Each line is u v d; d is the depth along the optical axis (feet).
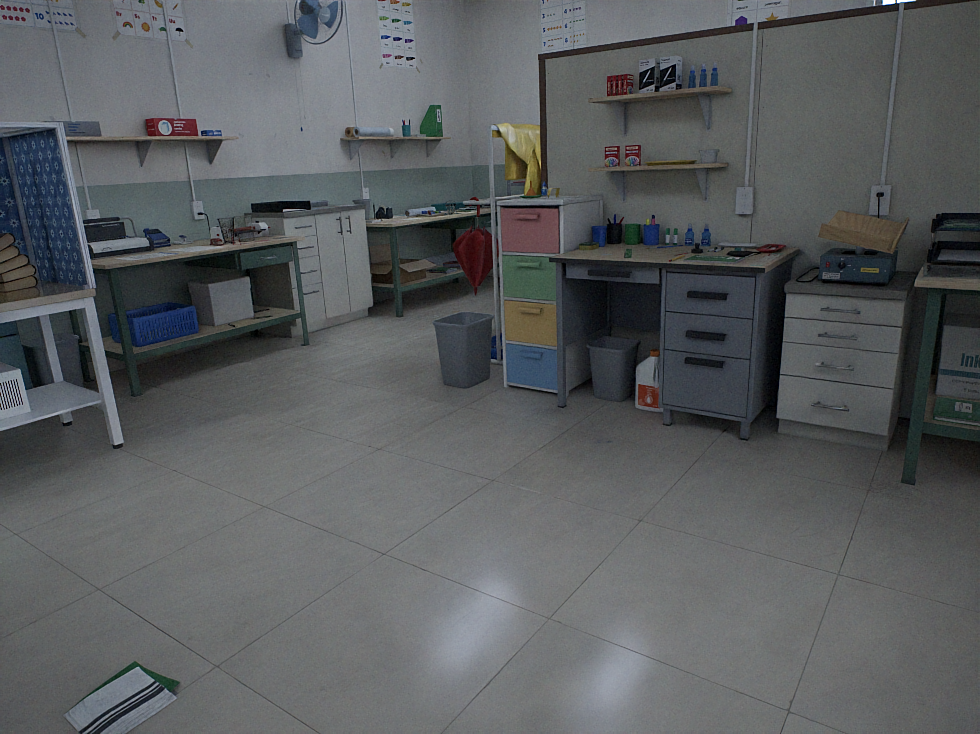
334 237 16.773
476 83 22.248
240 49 15.633
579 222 10.997
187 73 14.688
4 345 10.932
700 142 10.453
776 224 10.124
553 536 7.210
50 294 9.127
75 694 5.263
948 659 5.198
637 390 10.659
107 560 7.128
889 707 4.781
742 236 10.453
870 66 8.934
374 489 8.456
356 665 5.457
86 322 9.561
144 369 14.285
